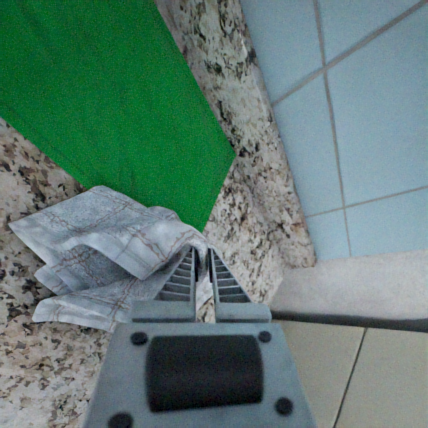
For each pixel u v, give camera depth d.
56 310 0.184
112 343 0.074
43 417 0.201
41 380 0.194
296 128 0.271
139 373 0.068
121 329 0.078
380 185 0.290
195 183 0.272
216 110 0.273
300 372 0.572
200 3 0.202
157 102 0.222
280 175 0.312
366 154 0.267
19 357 0.181
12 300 0.171
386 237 0.350
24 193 0.165
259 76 0.238
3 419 0.180
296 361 0.594
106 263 0.209
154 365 0.057
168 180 0.245
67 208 0.166
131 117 0.207
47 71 0.161
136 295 0.182
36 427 0.198
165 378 0.058
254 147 0.293
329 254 0.428
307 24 0.200
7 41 0.145
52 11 0.158
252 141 0.288
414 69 0.198
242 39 0.213
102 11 0.178
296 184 0.333
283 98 0.251
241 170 0.327
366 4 0.180
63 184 0.181
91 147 0.189
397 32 0.185
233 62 0.228
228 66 0.233
